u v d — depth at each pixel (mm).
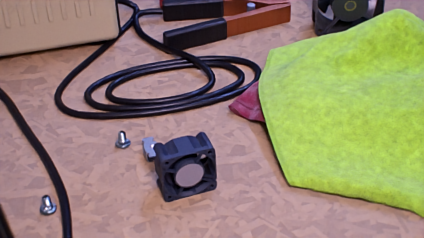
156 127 679
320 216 592
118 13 756
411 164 617
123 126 682
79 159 652
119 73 733
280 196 610
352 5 757
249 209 600
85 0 736
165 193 604
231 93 702
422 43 682
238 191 616
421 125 625
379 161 619
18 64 760
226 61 746
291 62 695
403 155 621
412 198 586
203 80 728
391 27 679
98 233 588
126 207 607
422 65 680
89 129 681
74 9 739
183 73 738
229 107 686
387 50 679
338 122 634
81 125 686
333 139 629
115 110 694
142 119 688
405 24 679
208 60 746
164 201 611
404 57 681
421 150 621
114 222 596
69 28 749
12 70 753
